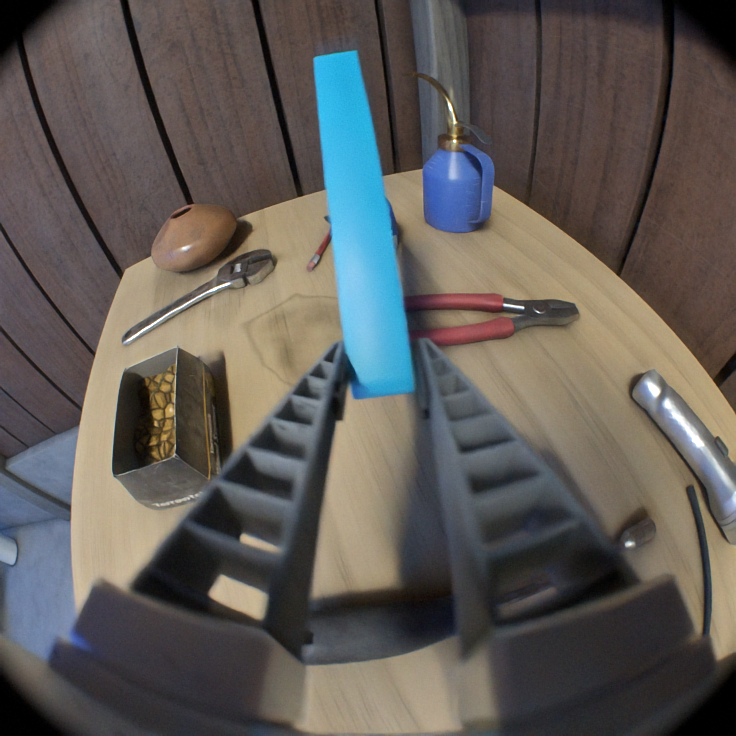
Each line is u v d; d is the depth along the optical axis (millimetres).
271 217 449
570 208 372
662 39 96
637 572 130
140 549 179
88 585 155
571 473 183
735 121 85
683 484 154
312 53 369
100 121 308
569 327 258
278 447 69
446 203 334
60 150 299
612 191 288
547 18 199
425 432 218
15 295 418
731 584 89
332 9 309
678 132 158
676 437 162
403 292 306
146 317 344
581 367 231
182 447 175
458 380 80
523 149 402
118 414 193
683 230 214
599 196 312
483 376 239
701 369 206
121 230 472
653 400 180
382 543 177
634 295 274
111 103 295
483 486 58
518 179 450
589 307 270
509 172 462
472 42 345
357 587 161
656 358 224
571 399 216
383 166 582
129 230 481
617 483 171
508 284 299
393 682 122
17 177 273
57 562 883
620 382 217
